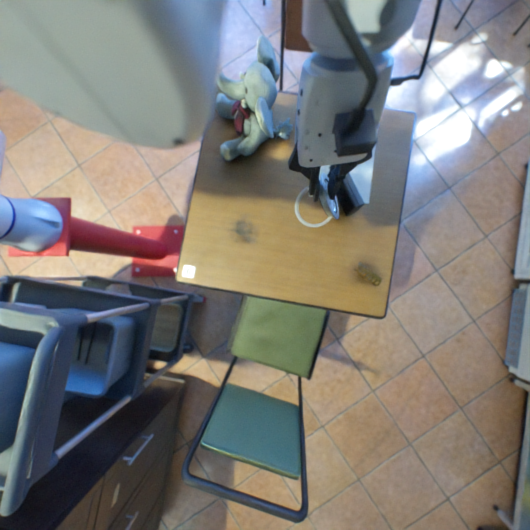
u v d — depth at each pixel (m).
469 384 1.271
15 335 0.499
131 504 0.847
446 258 1.307
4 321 0.501
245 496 0.436
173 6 0.052
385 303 0.596
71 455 0.692
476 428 1.260
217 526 1.268
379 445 1.267
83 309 0.838
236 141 0.585
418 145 1.344
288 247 0.609
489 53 1.359
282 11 0.676
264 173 0.621
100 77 0.068
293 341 0.845
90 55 0.061
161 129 0.091
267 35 1.398
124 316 0.833
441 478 1.251
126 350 0.780
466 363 1.277
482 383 1.270
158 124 0.088
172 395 1.083
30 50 0.061
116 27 0.053
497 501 1.239
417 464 1.258
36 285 0.846
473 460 1.252
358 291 0.599
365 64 0.121
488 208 1.315
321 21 0.136
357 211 0.609
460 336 1.285
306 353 0.843
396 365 1.286
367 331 1.299
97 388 0.721
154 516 1.098
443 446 1.259
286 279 0.605
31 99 0.081
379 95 0.192
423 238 1.316
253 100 0.463
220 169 0.624
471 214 1.316
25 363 0.461
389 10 0.116
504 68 1.354
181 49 0.059
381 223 0.606
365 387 1.284
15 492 0.394
